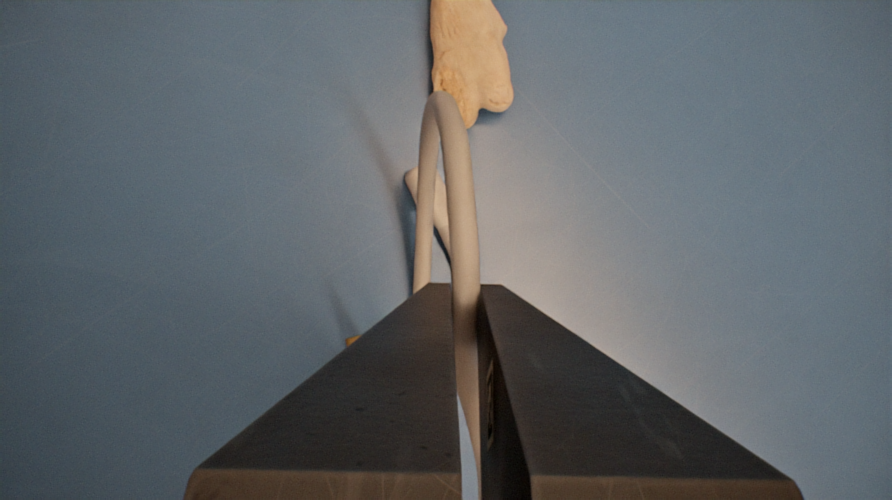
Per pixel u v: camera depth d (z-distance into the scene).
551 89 0.270
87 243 0.249
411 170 0.251
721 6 0.279
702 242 0.269
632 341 0.263
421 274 0.243
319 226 0.257
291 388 0.251
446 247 0.254
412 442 0.070
